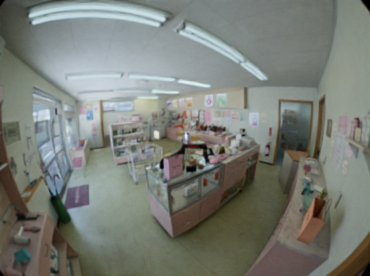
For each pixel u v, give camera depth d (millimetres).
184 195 1540
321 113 1779
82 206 1669
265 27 728
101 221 1457
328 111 1026
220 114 4820
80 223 1275
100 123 5462
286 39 782
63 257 438
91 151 5047
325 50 563
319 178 872
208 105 5013
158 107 7326
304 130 3989
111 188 2428
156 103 7202
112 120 5829
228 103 4234
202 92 5189
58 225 1021
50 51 675
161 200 1460
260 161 3696
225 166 1650
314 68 1104
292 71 1573
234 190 2194
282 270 337
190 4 609
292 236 414
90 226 1290
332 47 408
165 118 7688
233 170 1830
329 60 623
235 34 989
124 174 3137
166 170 1258
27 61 525
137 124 4222
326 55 630
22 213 316
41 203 828
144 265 892
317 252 205
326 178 774
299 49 847
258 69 1897
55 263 299
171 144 6330
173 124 7652
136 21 715
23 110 701
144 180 2893
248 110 3847
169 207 1177
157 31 997
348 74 280
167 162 1221
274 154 3270
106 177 2885
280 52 1103
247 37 997
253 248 1015
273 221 1359
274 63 1498
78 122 4738
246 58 1543
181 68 2275
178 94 6022
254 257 880
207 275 778
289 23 525
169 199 1160
